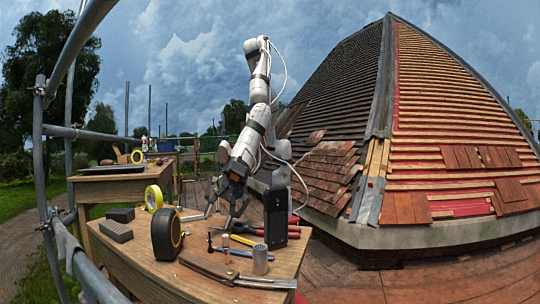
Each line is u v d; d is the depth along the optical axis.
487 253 0.863
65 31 16.021
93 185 0.853
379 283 1.191
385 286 1.140
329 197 1.783
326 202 1.786
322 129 2.942
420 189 1.322
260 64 0.727
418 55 2.475
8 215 5.730
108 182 0.888
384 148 1.685
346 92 3.101
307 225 2.464
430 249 1.268
